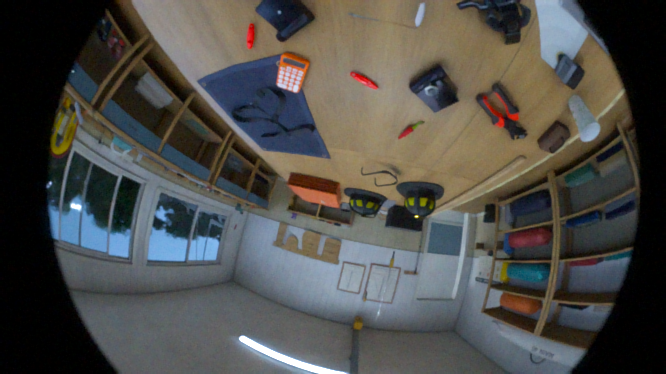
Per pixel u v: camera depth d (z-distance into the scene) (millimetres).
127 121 548
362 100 455
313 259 3216
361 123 559
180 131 1595
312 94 468
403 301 2763
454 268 4051
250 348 1236
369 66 337
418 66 299
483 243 2630
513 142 377
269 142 845
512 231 1603
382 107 462
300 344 1705
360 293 2910
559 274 647
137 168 1000
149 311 677
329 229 3405
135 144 699
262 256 3289
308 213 3551
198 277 2085
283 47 311
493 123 337
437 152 596
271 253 3304
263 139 825
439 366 1202
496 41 155
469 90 301
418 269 2965
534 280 893
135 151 925
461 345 1645
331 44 295
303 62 341
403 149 646
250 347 1256
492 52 183
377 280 2963
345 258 3181
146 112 955
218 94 497
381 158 761
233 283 2986
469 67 246
